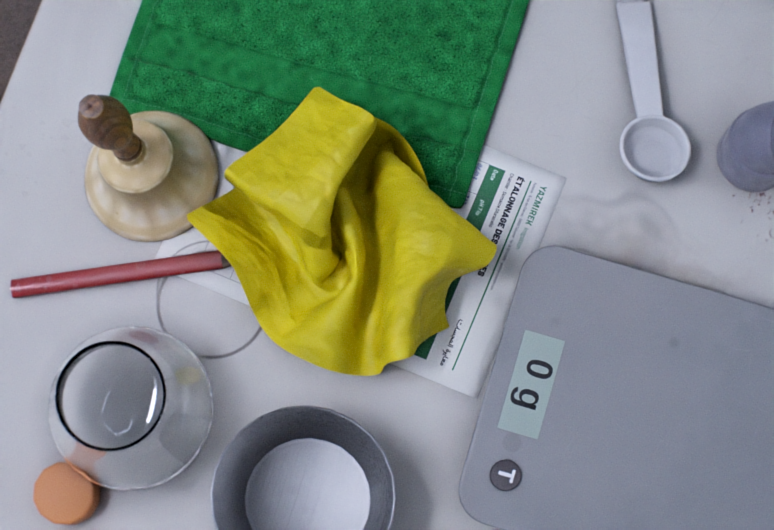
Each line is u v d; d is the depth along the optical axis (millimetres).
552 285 760
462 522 746
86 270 772
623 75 810
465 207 789
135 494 747
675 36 816
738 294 778
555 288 760
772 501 732
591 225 787
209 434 756
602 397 745
